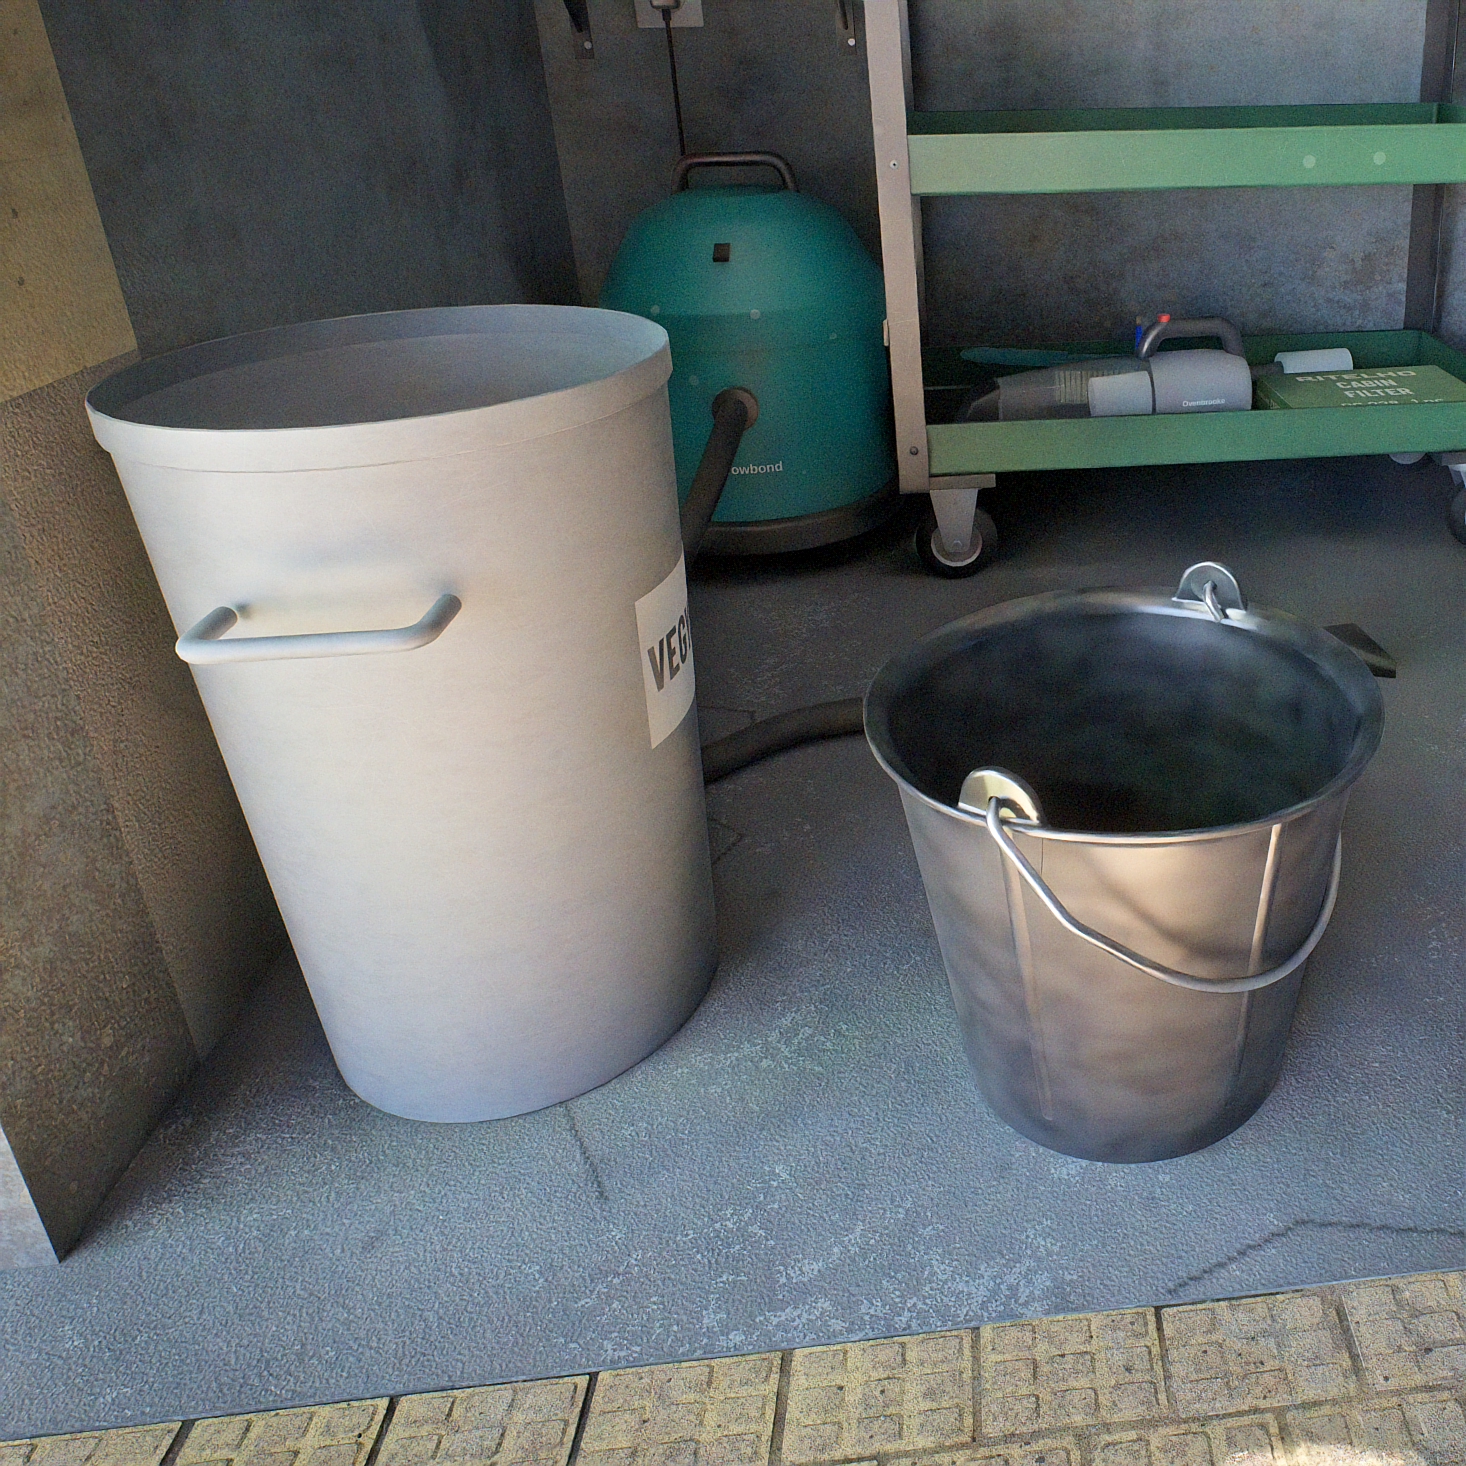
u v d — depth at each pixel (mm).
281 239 1021
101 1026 768
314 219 1075
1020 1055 756
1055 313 1908
